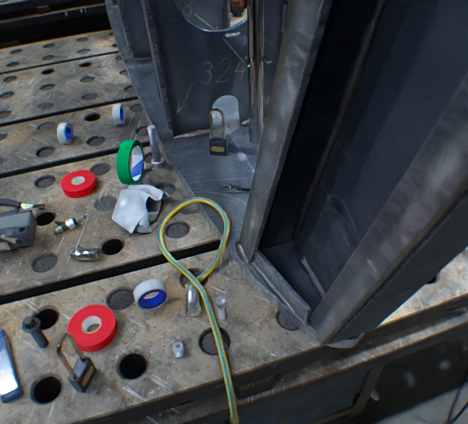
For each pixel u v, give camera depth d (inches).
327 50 15.57
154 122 42.39
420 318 26.96
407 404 51.82
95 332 25.20
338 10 14.15
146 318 26.72
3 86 52.74
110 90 50.21
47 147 41.86
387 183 16.85
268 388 26.03
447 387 53.08
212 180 35.20
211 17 53.55
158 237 31.45
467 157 10.17
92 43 62.05
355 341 24.33
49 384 24.57
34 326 23.76
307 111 18.22
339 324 20.66
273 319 26.34
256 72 31.89
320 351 25.22
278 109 17.77
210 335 25.93
